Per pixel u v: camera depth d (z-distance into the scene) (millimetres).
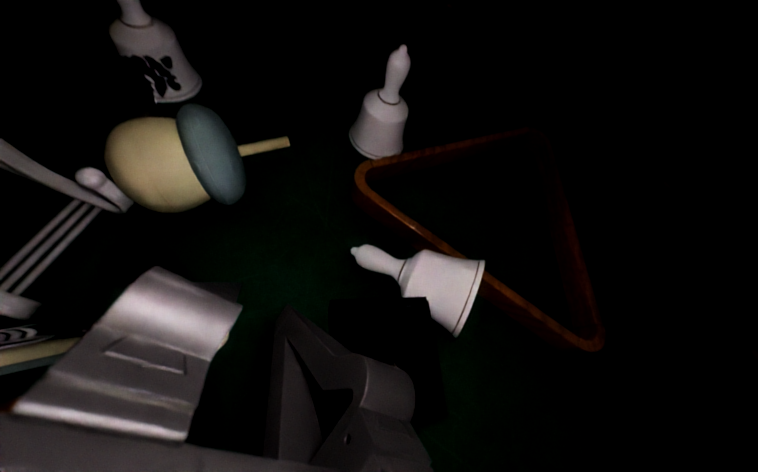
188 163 227
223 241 274
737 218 2004
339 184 338
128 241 207
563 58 599
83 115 293
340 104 397
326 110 385
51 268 230
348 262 298
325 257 294
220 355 233
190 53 367
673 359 352
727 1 3350
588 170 482
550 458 265
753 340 345
